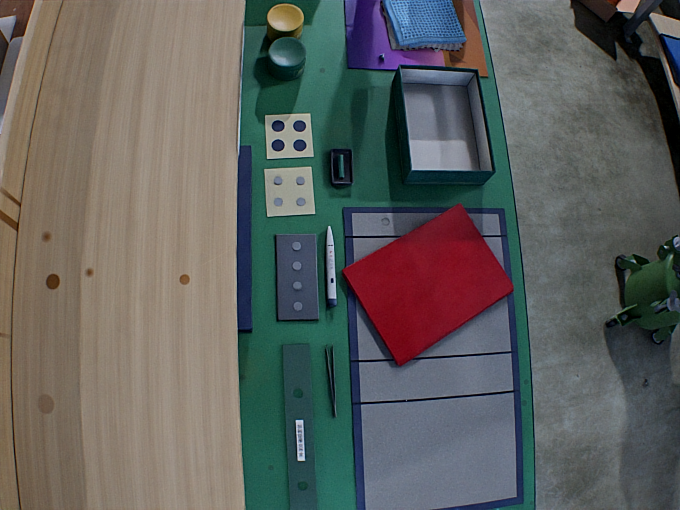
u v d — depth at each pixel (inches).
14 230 19.69
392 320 38.66
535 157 80.52
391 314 38.75
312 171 40.90
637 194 81.92
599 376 74.09
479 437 37.94
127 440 18.82
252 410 36.52
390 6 44.51
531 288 75.66
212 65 22.64
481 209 41.87
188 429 19.25
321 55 43.28
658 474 71.82
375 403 37.70
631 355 75.50
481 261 40.50
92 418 18.80
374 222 40.52
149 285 20.25
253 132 41.01
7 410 17.96
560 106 83.48
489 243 41.34
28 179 20.47
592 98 84.95
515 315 40.44
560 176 80.41
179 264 20.59
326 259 39.15
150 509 18.32
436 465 37.11
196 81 22.38
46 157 20.78
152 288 20.25
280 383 37.19
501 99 82.08
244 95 41.62
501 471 37.54
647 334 76.64
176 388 19.54
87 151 21.08
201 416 19.43
